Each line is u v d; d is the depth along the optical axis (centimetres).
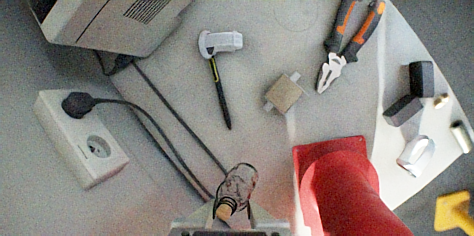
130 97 47.1
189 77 44.0
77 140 28.9
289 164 43.4
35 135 27.5
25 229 19.5
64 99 31.3
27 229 19.7
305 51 39.4
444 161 37.4
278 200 45.0
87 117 33.2
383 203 22.6
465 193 109.8
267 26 39.8
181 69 44.0
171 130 46.6
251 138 43.9
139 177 40.6
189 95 44.6
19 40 33.4
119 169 34.6
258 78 41.7
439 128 36.7
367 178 33.6
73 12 22.0
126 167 39.5
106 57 46.6
